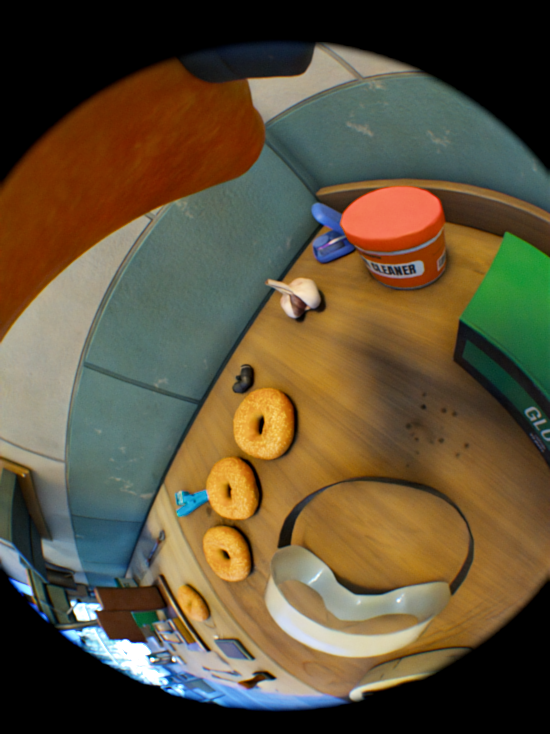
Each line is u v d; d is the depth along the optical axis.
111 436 0.282
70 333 0.184
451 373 0.145
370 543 0.135
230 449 0.286
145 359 0.274
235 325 0.341
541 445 0.060
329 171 0.232
